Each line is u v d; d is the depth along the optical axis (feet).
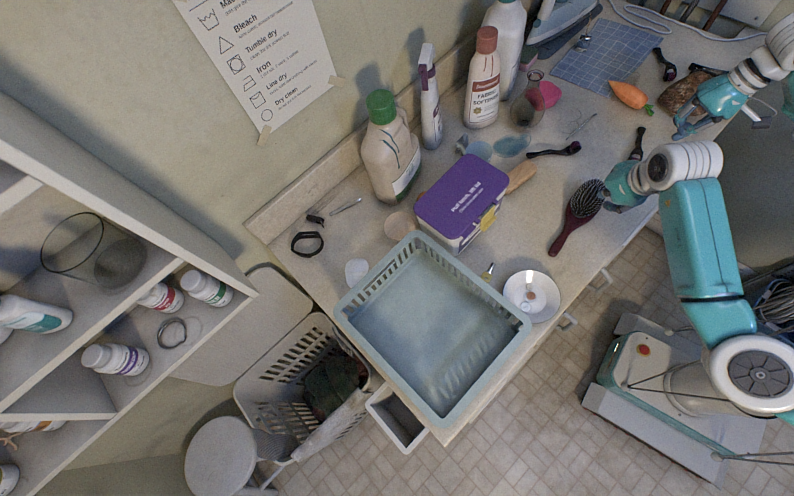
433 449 4.816
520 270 2.545
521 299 2.433
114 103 1.656
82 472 3.110
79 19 1.406
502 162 2.943
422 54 2.397
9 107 1.288
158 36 1.616
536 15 3.608
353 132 2.878
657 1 3.517
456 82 3.389
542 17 3.211
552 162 2.873
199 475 3.712
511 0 2.561
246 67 1.968
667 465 4.378
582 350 5.049
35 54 1.381
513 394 4.948
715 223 1.549
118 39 1.525
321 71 2.323
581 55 3.294
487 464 4.656
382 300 2.594
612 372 4.198
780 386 1.357
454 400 2.251
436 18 2.767
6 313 1.448
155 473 3.732
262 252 3.045
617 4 3.503
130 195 1.684
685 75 3.033
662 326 5.025
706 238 1.543
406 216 2.622
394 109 2.267
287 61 2.115
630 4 3.451
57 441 2.137
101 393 2.167
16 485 2.066
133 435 3.382
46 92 1.470
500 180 2.393
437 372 2.335
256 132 2.278
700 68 2.990
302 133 2.545
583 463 4.510
